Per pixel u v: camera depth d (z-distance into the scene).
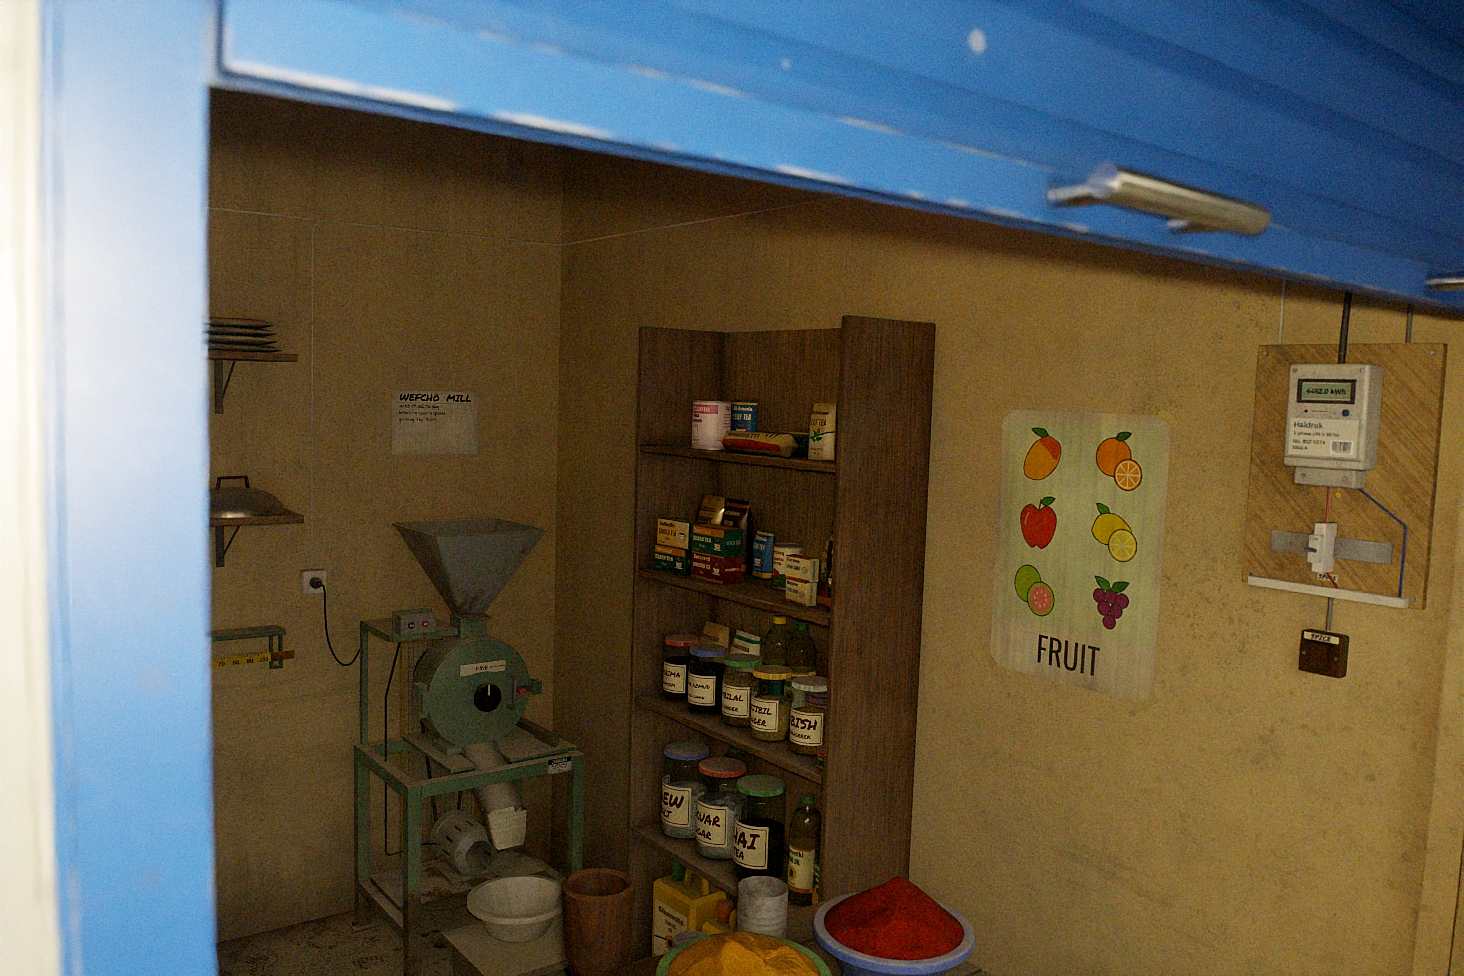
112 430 0.403
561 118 0.494
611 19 0.527
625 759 3.689
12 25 0.372
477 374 3.787
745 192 3.104
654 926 3.157
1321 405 1.800
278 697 3.476
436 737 3.579
